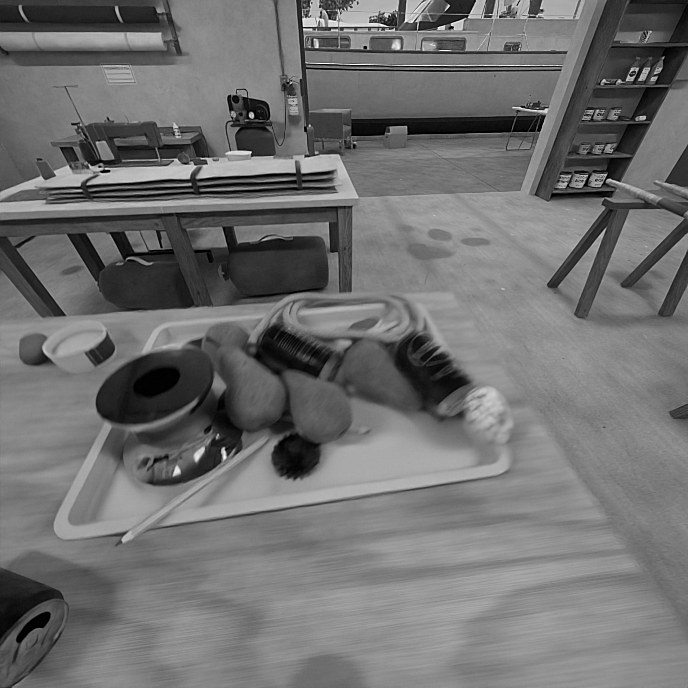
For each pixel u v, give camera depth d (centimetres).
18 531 33.0
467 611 27.9
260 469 37.7
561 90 358.3
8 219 150.0
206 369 34.8
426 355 41.4
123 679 24.9
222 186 163.7
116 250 298.9
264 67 312.4
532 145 718.0
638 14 316.7
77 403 45.9
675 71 329.1
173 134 316.9
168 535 32.7
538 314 215.7
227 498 35.1
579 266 268.8
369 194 433.2
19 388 48.2
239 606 28.3
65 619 26.8
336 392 36.5
